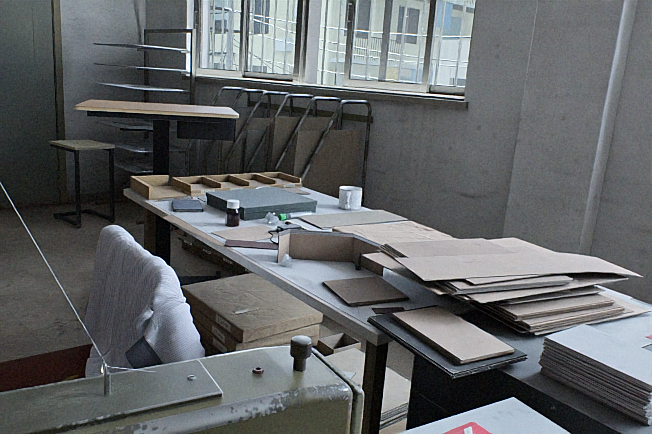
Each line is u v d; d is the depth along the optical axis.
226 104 4.481
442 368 0.986
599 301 1.277
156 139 2.955
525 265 1.307
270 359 0.486
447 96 3.119
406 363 2.649
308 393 0.444
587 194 2.449
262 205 1.968
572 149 2.473
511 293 1.194
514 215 2.698
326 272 1.477
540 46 2.523
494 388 1.049
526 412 0.904
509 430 0.853
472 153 2.979
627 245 2.490
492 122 2.879
